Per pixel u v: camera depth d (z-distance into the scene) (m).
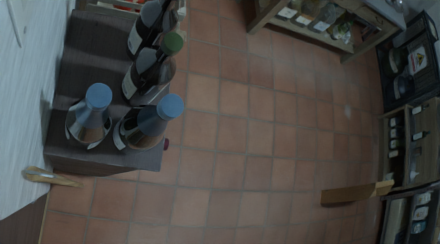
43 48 0.441
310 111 1.915
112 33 0.837
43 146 0.742
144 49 0.613
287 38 2.105
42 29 0.398
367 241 1.511
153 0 0.634
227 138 1.847
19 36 0.256
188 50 2.031
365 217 1.598
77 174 1.766
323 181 1.737
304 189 1.724
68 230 1.659
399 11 1.208
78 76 0.797
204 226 1.667
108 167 0.979
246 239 1.628
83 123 0.546
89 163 0.942
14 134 0.328
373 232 1.533
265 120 1.889
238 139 1.846
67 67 0.804
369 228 1.554
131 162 0.733
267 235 1.629
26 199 0.550
